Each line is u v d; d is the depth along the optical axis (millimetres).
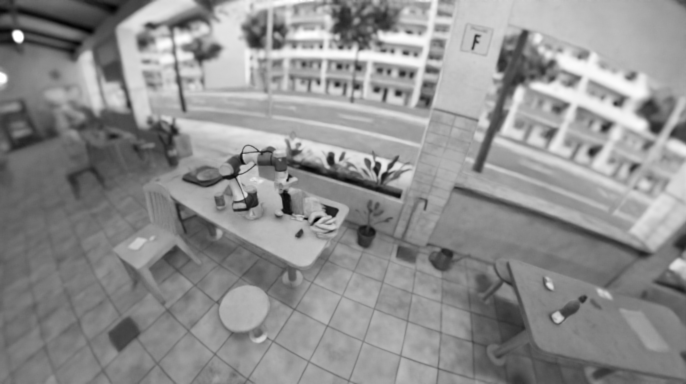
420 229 2126
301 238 1128
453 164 1665
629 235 1290
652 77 672
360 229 2163
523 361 1112
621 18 633
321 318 1421
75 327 865
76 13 2234
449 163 1677
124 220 1918
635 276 1195
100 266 1343
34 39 2801
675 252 894
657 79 655
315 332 1320
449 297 1660
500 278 1366
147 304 1211
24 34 2374
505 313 1500
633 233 1302
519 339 1005
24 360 534
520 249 1816
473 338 1315
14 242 1154
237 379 966
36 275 1015
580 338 624
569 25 846
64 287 1055
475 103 1364
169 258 1631
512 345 1045
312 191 2508
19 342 587
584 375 919
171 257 1646
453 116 1479
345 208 1438
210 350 1074
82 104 5508
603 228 1349
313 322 1385
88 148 2045
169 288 1379
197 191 1402
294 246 1068
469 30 1125
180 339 1078
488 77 1231
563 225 1499
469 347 1253
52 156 3231
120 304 1136
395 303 1590
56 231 1490
